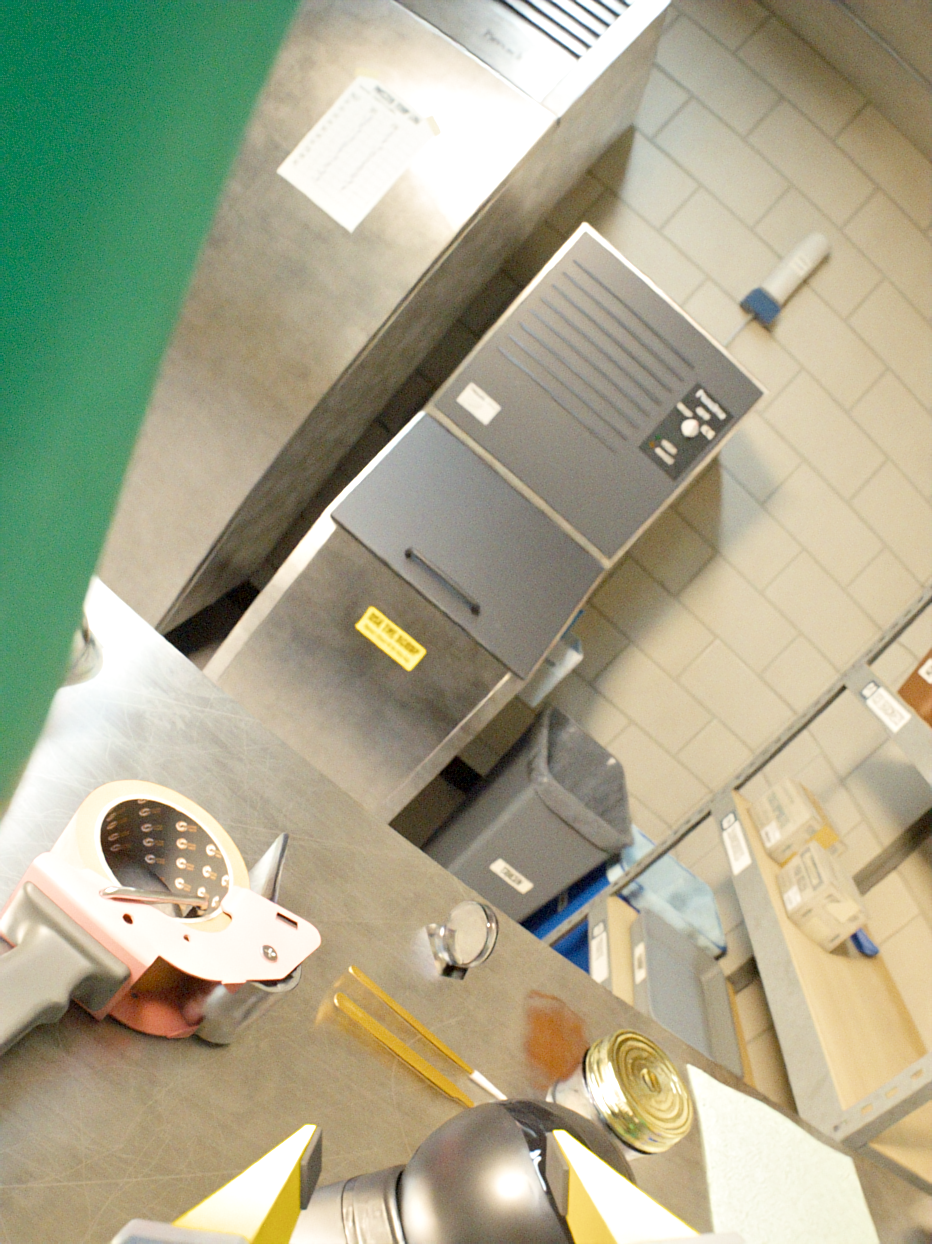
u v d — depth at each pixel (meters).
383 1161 0.368
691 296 2.192
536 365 1.676
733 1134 0.589
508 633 1.651
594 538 1.770
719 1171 0.534
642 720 2.587
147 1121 0.301
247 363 1.599
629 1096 0.439
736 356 2.225
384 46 1.376
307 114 1.433
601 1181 0.167
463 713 1.708
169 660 0.591
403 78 1.393
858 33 1.684
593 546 1.785
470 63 1.371
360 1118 0.383
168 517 1.718
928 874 1.530
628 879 1.735
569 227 2.176
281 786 0.572
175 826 0.407
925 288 2.084
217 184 0.072
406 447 1.674
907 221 2.033
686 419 1.670
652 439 1.691
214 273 1.550
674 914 1.844
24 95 0.054
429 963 0.529
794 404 2.242
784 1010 1.020
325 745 1.771
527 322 1.651
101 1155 0.273
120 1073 0.312
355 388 1.795
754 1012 1.679
